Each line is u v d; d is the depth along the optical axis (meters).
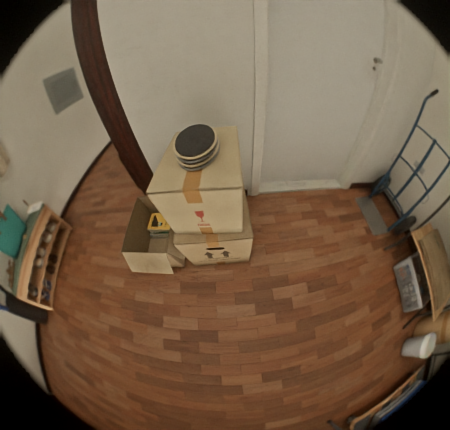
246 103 0.636
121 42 0.292
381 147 0.801
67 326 0.492
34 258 0.567
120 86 0.466
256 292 0.766
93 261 0.872
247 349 0.573
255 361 0.525
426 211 0.590
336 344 0.507
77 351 0.387
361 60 0.416
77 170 1.394
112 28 0.212
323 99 0.683
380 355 0.342
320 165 1.115
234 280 0.816
